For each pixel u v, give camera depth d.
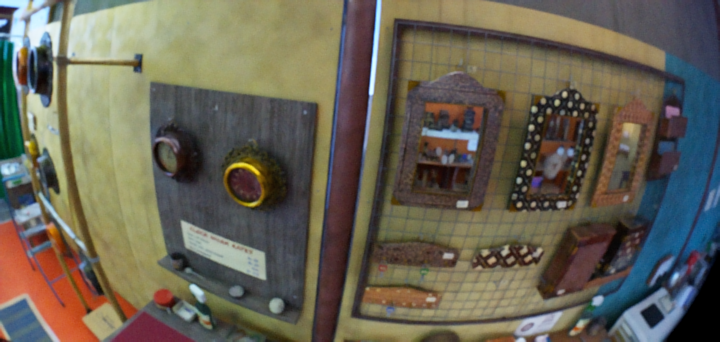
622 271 0.425
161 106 0.827
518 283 0.590
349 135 0.670
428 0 0.630
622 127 0.449
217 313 0.880
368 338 0.719
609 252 0.445
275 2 0.721
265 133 0.734
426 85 0.587
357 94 0.663
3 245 0.680
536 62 0.571
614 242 0.441
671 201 0.377
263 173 0.679
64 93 0.532
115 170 0.956
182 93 0.799
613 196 0.459
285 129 0.720
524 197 0.543
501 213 0.608
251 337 0.736
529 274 0.581
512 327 0.587
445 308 0.651
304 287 0.757
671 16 0.394
